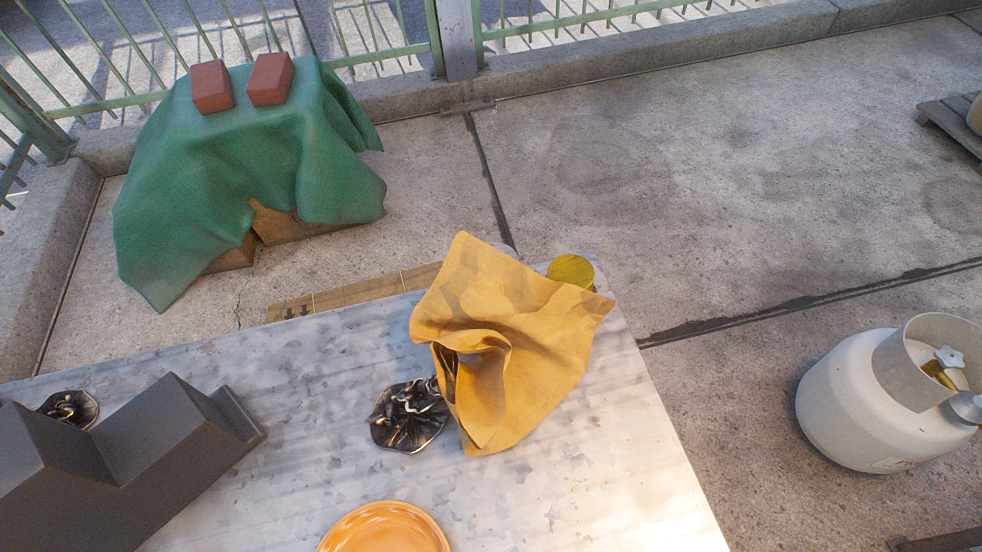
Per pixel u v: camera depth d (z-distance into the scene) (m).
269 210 1.726
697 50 2.365
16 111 1.846
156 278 1.695
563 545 0.543
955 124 1.946
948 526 1.203
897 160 1.937
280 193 1.621
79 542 0.494
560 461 0.595
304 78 1.530
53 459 0.433
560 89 2.349
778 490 1.271
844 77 2.266
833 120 2.097
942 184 1.850
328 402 0.657
